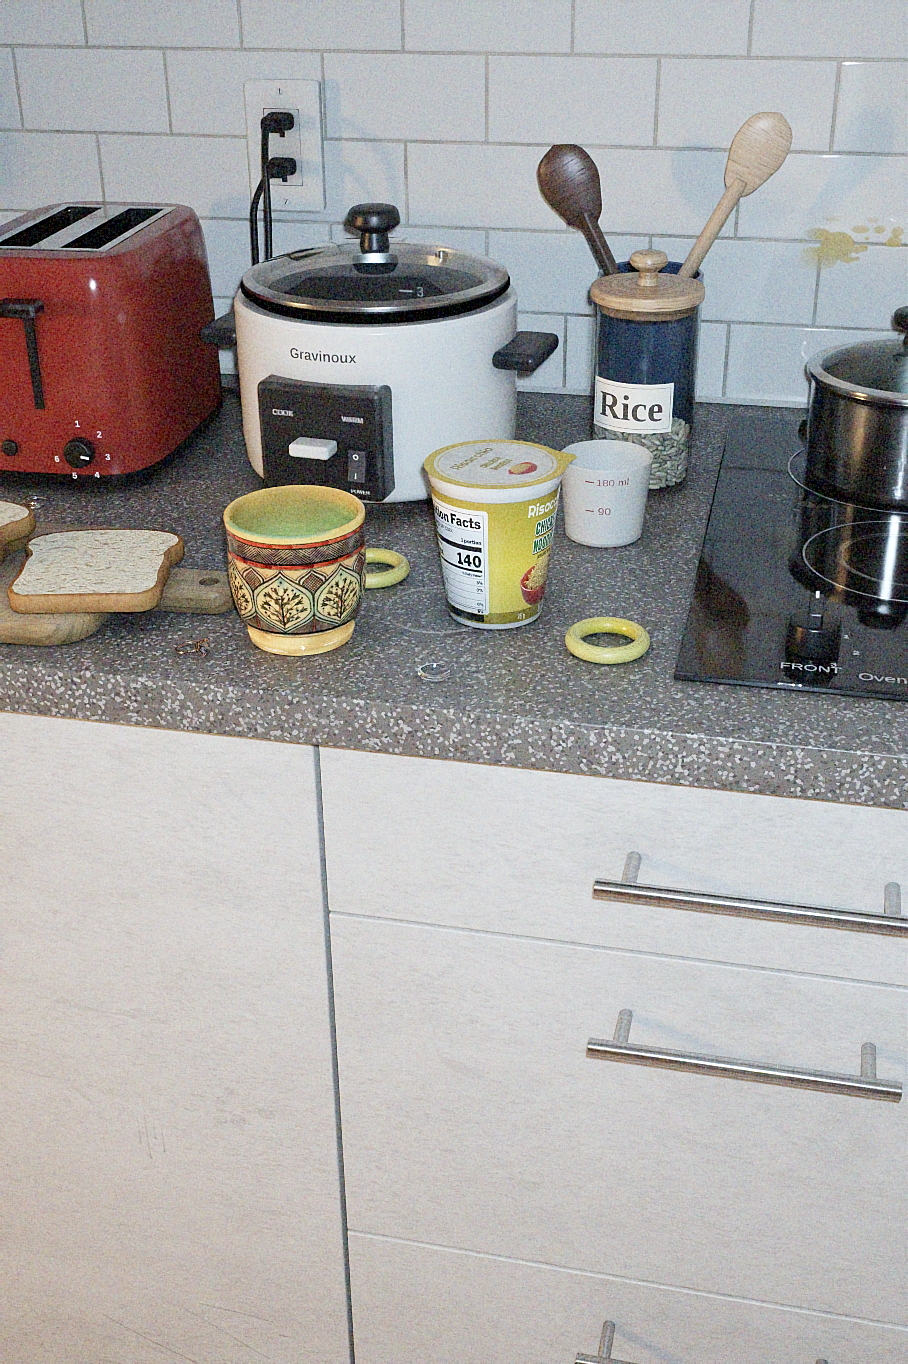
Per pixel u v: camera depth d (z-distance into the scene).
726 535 1.157
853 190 1.344
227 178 1.462
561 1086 1.101
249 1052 1.154
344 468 1.172
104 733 1.048
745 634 1.011
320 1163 1.191
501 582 1.011
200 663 0.995
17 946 1.157
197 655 1.005
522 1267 1.194
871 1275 1.118
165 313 1.265
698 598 1.060
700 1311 1.173
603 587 1.092
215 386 1.400
